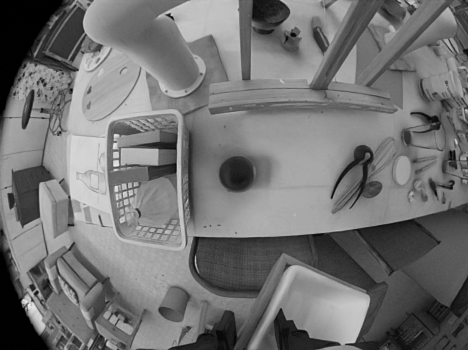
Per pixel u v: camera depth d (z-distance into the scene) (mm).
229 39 327
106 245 1055
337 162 426
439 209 554
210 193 398
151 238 300
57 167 801
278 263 123
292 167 412
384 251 521
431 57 403
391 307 1831
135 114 235
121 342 653
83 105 275
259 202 417
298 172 417
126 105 319
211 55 322
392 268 445
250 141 389
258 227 430
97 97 285
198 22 300
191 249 470
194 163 379
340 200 437
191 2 273
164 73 224
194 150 374
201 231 412
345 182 440
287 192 423
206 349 54
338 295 127
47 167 744
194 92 336
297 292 131
